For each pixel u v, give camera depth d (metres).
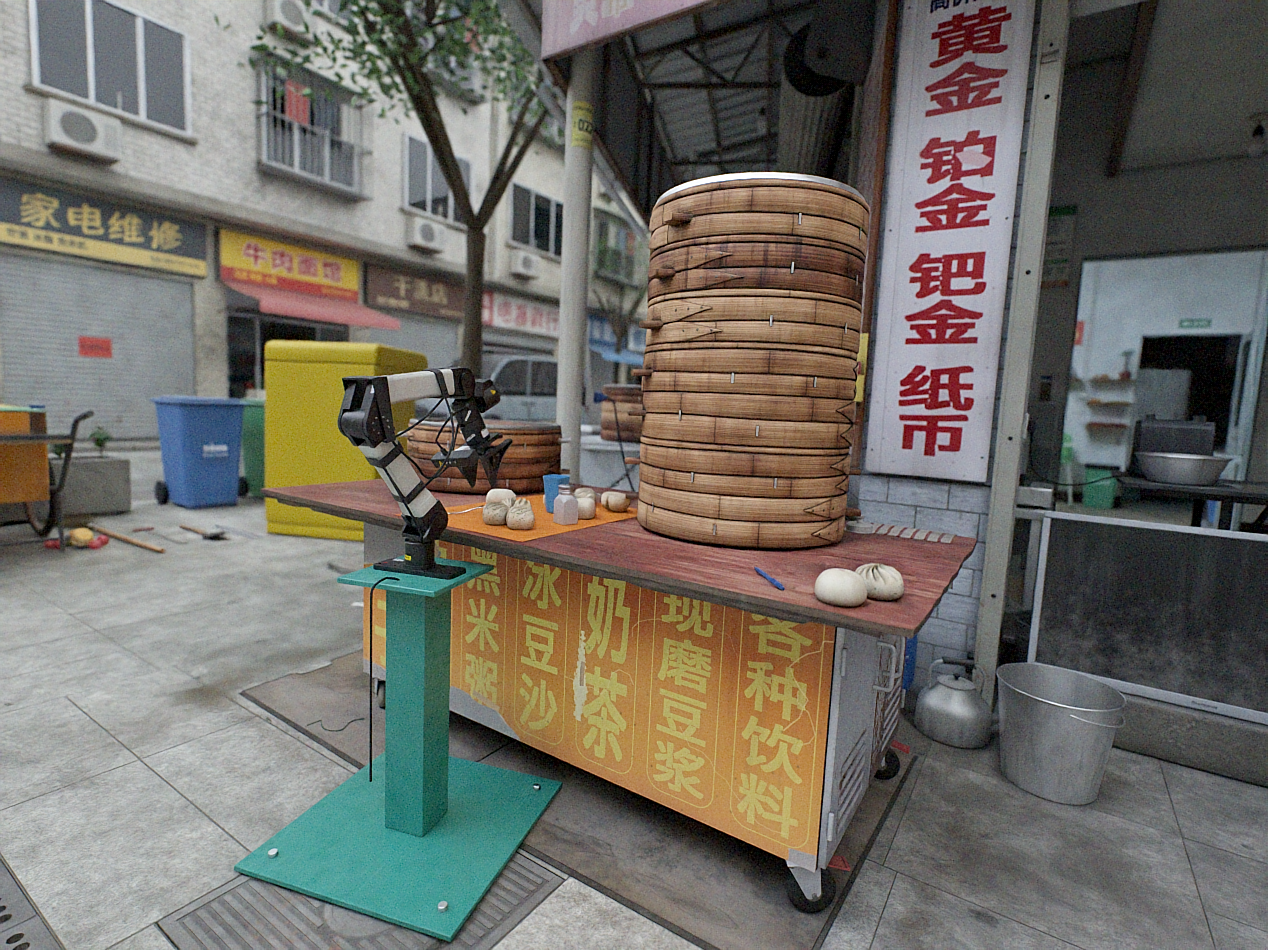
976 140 2.074
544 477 1.713
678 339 1.412
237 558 3.704
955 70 2.095
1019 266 2.005
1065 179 4.196
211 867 1.324
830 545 1.483
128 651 2.364
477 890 1.270
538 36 4.204
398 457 1.310
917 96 2.162
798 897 1.256
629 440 3.613
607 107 3.440
